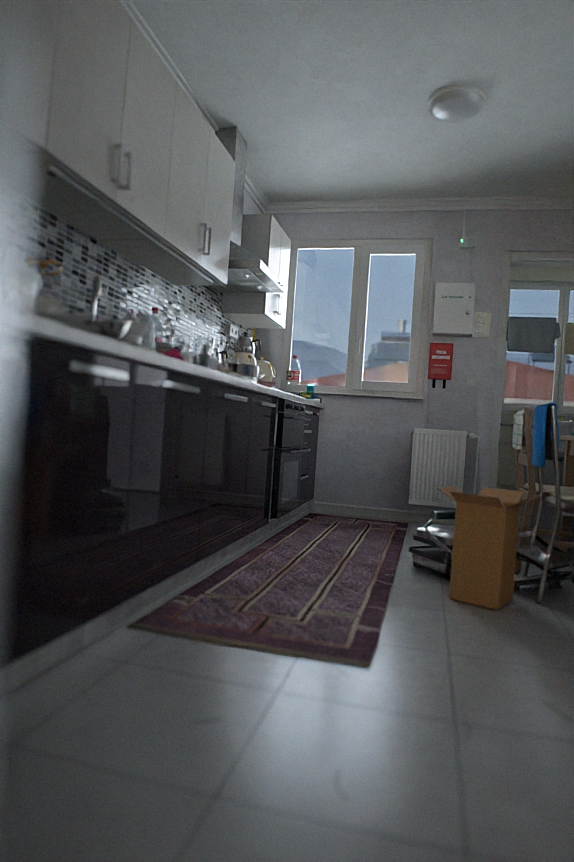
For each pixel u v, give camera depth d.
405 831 0.954
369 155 3.817
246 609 2.073
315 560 2.922
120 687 1.411
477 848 0.919
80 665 1.517
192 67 2.961
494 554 2.273
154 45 2.764
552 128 3.290
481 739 1.273
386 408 4.572
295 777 1.091
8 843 0.856
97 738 1.174
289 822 0.960
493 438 4.399
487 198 4.327
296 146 3.763
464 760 1.184
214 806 0.989
